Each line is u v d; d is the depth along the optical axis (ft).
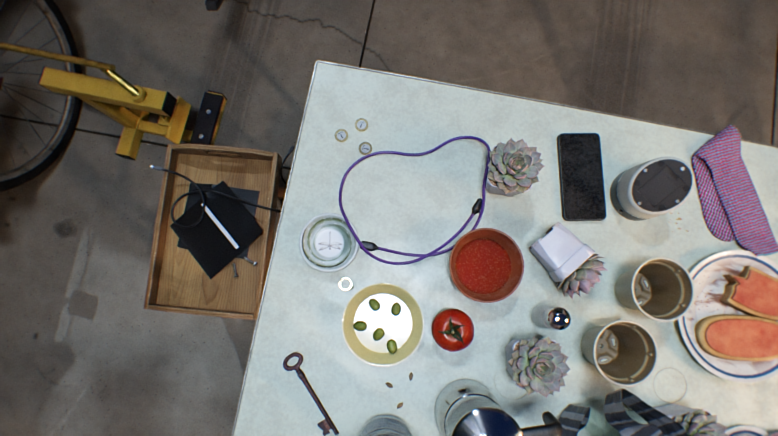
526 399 2.355
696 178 2.484
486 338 2.399
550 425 1.845
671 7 5.249
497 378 2.371
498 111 2.560
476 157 2.527
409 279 2.444
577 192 2.461
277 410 2.363
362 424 2.349
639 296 2.408
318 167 2.530
